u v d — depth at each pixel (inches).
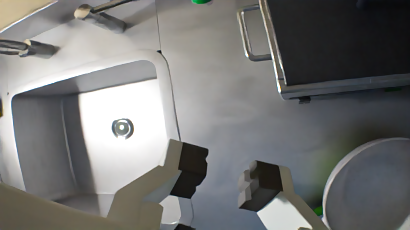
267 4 9.21
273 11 9.16
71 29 21.12
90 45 20.58
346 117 15.98
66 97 31.18
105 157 30.05
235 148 17.95
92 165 30.64
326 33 8.73
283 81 9.44
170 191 3.80
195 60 18.33
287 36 9.10
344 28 8.53
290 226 3.55
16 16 17.61
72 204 26.15
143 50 19.26
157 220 2.71
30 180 24.82
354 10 8.35
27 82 22.81
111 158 29.83
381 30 8.14
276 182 3.86
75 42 21.01
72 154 31.42
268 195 3.82
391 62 8.14
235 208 18.16
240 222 18.11
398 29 7.94
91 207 24.89
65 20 20.78
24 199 2.05
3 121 24.31
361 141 15.78
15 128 24.09
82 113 30.61
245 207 4.07
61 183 29.27
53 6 17.45
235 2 17.37
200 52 18.21
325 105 16.31
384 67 8.24
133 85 28.59
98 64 20.36
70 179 30.92
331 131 16.29
